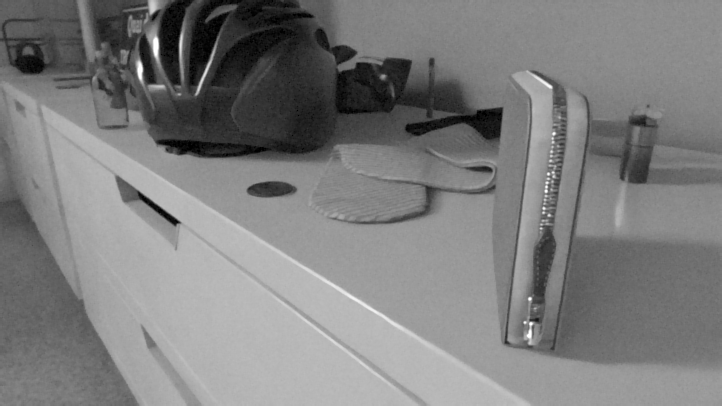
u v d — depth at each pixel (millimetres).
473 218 340
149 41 471
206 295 408
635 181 419
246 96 460
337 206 348
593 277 259
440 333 210
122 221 585
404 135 615
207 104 462
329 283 253
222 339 401
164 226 492
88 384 992
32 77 1416
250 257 321
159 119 489
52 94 1002
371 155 460
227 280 364
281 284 294
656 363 191
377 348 232
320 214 347
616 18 621
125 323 710
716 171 460
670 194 393
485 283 252
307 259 278
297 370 305
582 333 210
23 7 1802
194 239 400
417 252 287
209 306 408
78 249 909
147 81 484
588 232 317
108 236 668
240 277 343
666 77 592
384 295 240
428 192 395
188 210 393
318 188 389
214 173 446
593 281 254
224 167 466
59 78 1270
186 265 432
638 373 186
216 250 373
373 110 813
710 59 555
